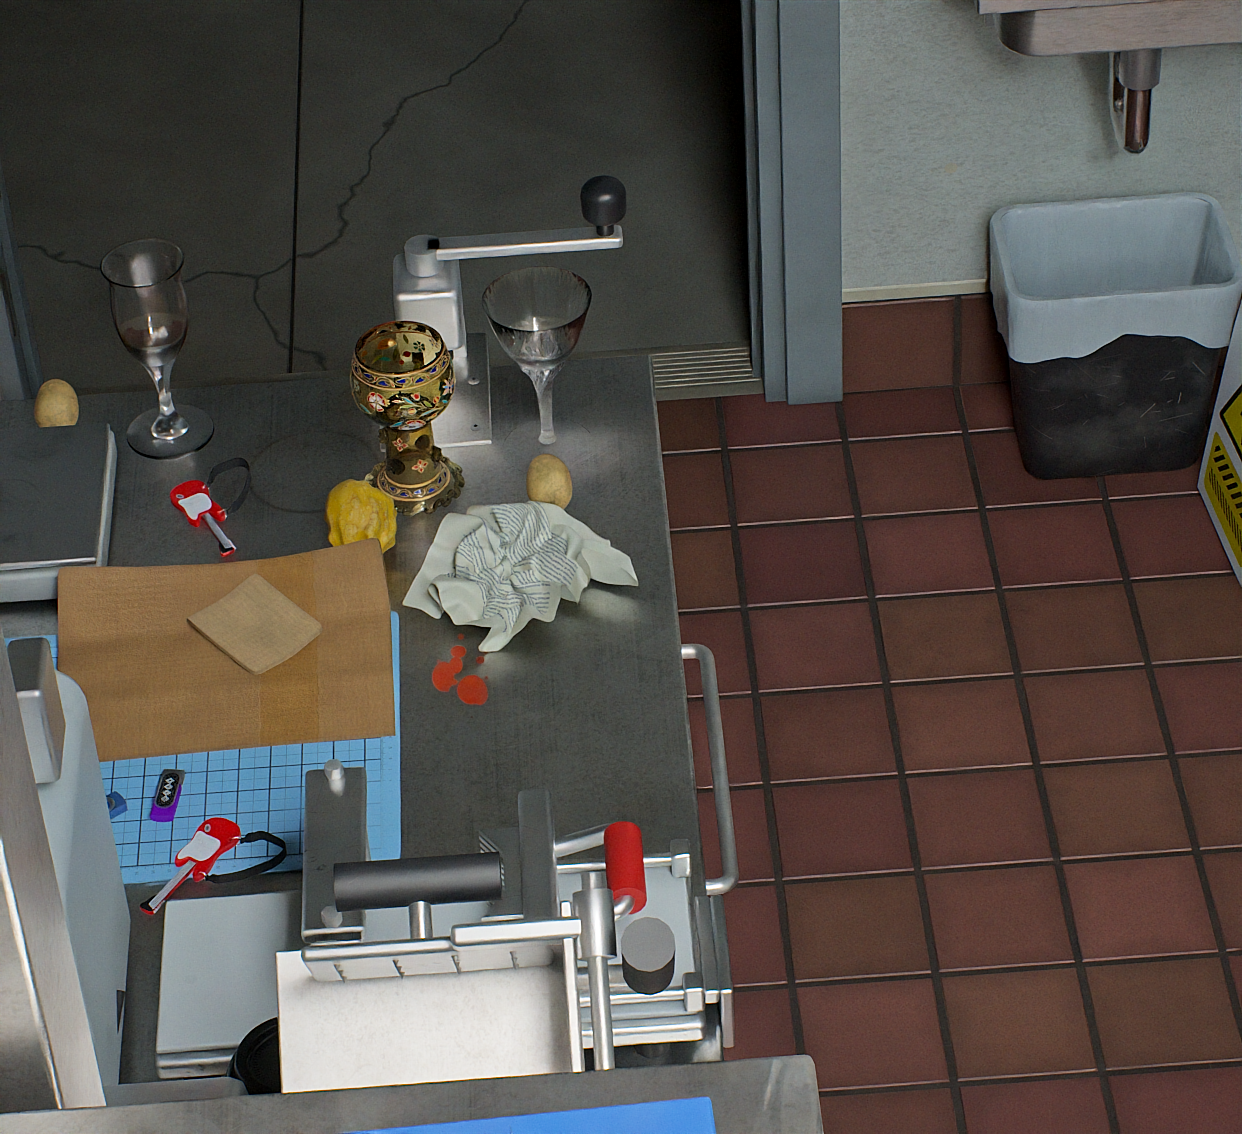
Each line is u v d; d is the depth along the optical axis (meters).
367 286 4.831
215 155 5.106
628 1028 2.493
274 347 4.732
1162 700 4.099
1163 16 3.814
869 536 4.359
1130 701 4.101
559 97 5.179
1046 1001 3.743
